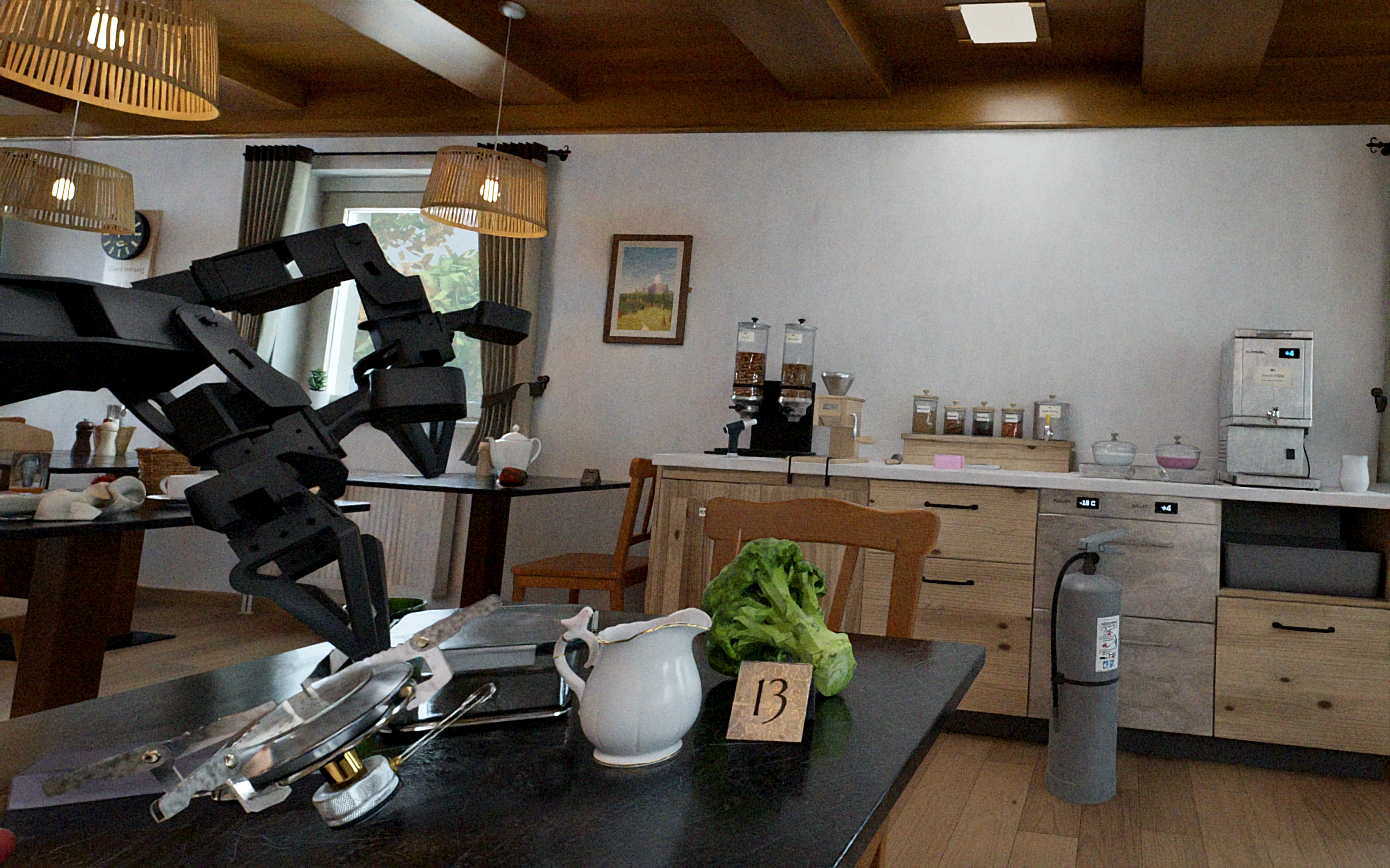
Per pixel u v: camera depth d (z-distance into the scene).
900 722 0.681
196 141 4.022
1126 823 2.032
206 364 0.440
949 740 2.531
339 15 2.947
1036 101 3.318
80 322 0.389
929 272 3.348
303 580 3.550
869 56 3.123
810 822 0.498
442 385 0.477
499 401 3.473
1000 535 2.572
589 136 3.670
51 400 4.001
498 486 2.780
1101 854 1.870
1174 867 1.829
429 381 0.475
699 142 3.578
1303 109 3.143
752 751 0.603
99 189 3.170
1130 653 2.473
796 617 0.757
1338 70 3.137
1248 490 2.452
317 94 3.897
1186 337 3.155
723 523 1.354
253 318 3.716
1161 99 3.236
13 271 4.123
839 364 3.369
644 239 3.546
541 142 3.706
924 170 3.397
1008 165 3.341
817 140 3.489
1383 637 2.365
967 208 3.350
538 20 3.183
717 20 3.111
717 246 3.513
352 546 0.414
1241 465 2.766
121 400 0.421
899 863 1.785
